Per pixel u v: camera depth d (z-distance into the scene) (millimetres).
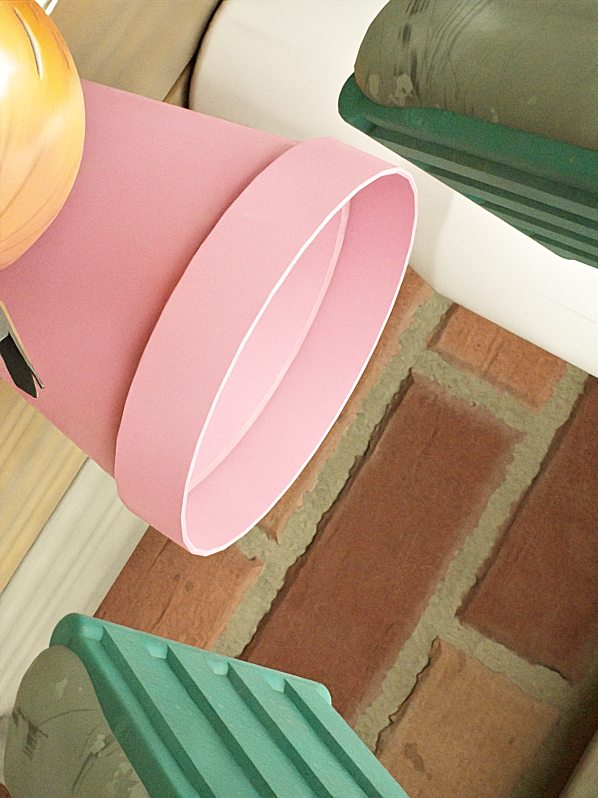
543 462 610
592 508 601
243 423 380
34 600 530
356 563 610
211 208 296
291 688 100
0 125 224
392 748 585
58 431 471
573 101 69
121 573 625
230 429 379
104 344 299
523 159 72
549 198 74
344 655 599
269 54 406
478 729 582
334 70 399
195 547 327
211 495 365
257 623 609
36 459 466
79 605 580
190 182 302
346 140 401
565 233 86
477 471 613
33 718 88
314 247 375
